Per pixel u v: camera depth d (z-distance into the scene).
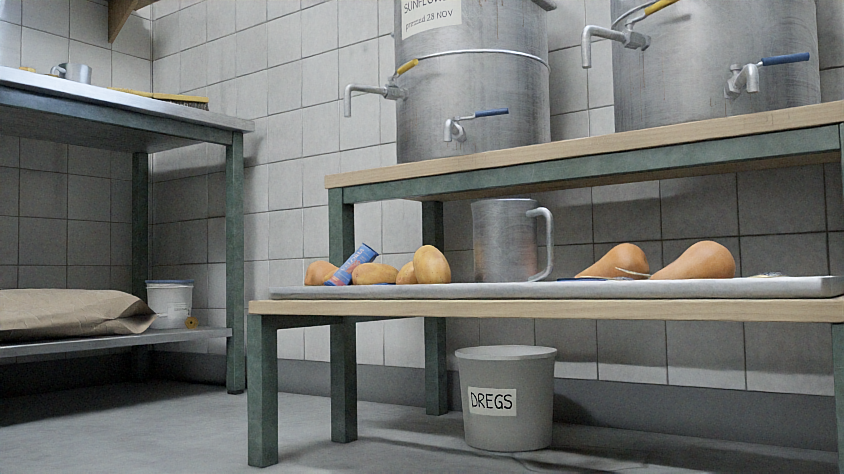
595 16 1.600
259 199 2.246
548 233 1.032
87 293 1.886
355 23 2.031
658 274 0.911
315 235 2.094
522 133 1.374
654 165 1.093
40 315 1.735
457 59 1.363
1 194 2.170
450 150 1.357
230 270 2.147
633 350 1.520
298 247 2.134
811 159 1.246
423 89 1.393
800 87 1.081
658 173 1.376
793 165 1.310
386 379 1.912
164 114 1.946
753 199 1.391
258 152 2.257
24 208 2.223
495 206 1.062
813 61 1.110
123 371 2.461
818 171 1.326
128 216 2.511
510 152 1.238
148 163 2.587
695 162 1.057
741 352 1.393
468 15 1.364
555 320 1.630
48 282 2.271
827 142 0.956
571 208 1.617
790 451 1.303
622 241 1.546
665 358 1.479
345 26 2.054
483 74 1.357
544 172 1.203
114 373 2.434
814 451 1.299
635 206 1.529
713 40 1.078
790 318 0.769
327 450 1.386
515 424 1.335
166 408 1.904
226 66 2.368
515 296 0.990
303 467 1.261
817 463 1.217
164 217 2.543
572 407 1.594
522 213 1.064
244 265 2.276
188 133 2.036
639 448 1.350
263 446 1.267
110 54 2.488
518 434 1.335
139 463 1.314
